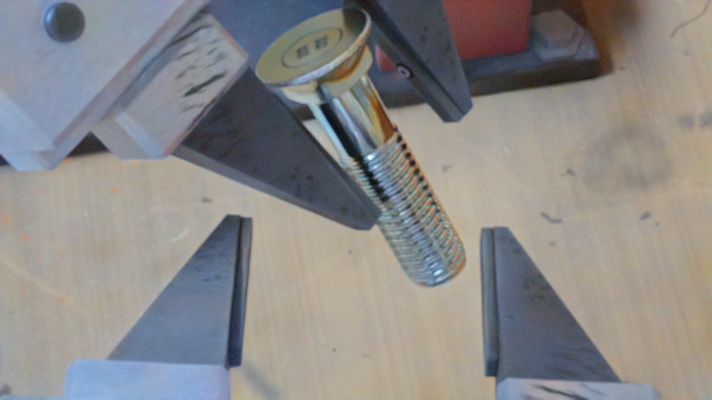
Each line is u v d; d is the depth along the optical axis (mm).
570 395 277
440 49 328
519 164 678
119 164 683
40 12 276
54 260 662
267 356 639
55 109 277
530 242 660
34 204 675
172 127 298
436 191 673
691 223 662
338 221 323
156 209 672
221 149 305
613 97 692
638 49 704
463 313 646
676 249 657
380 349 639
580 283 651
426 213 331
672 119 686
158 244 664
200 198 674
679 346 636
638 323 641
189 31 301
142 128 296
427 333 642
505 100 693
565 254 657
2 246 666
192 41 300
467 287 651
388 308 648
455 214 667
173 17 287
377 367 636
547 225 664
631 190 670
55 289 656
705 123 685
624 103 691
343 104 318
